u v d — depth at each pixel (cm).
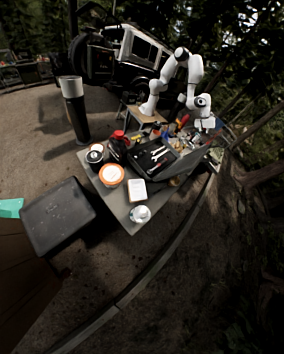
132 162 51.0
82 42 47.0
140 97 161.0
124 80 148.7
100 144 45.6
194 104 51.8
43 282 27.3
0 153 62.5
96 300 49.5
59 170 98.3
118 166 41.8
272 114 222.6
